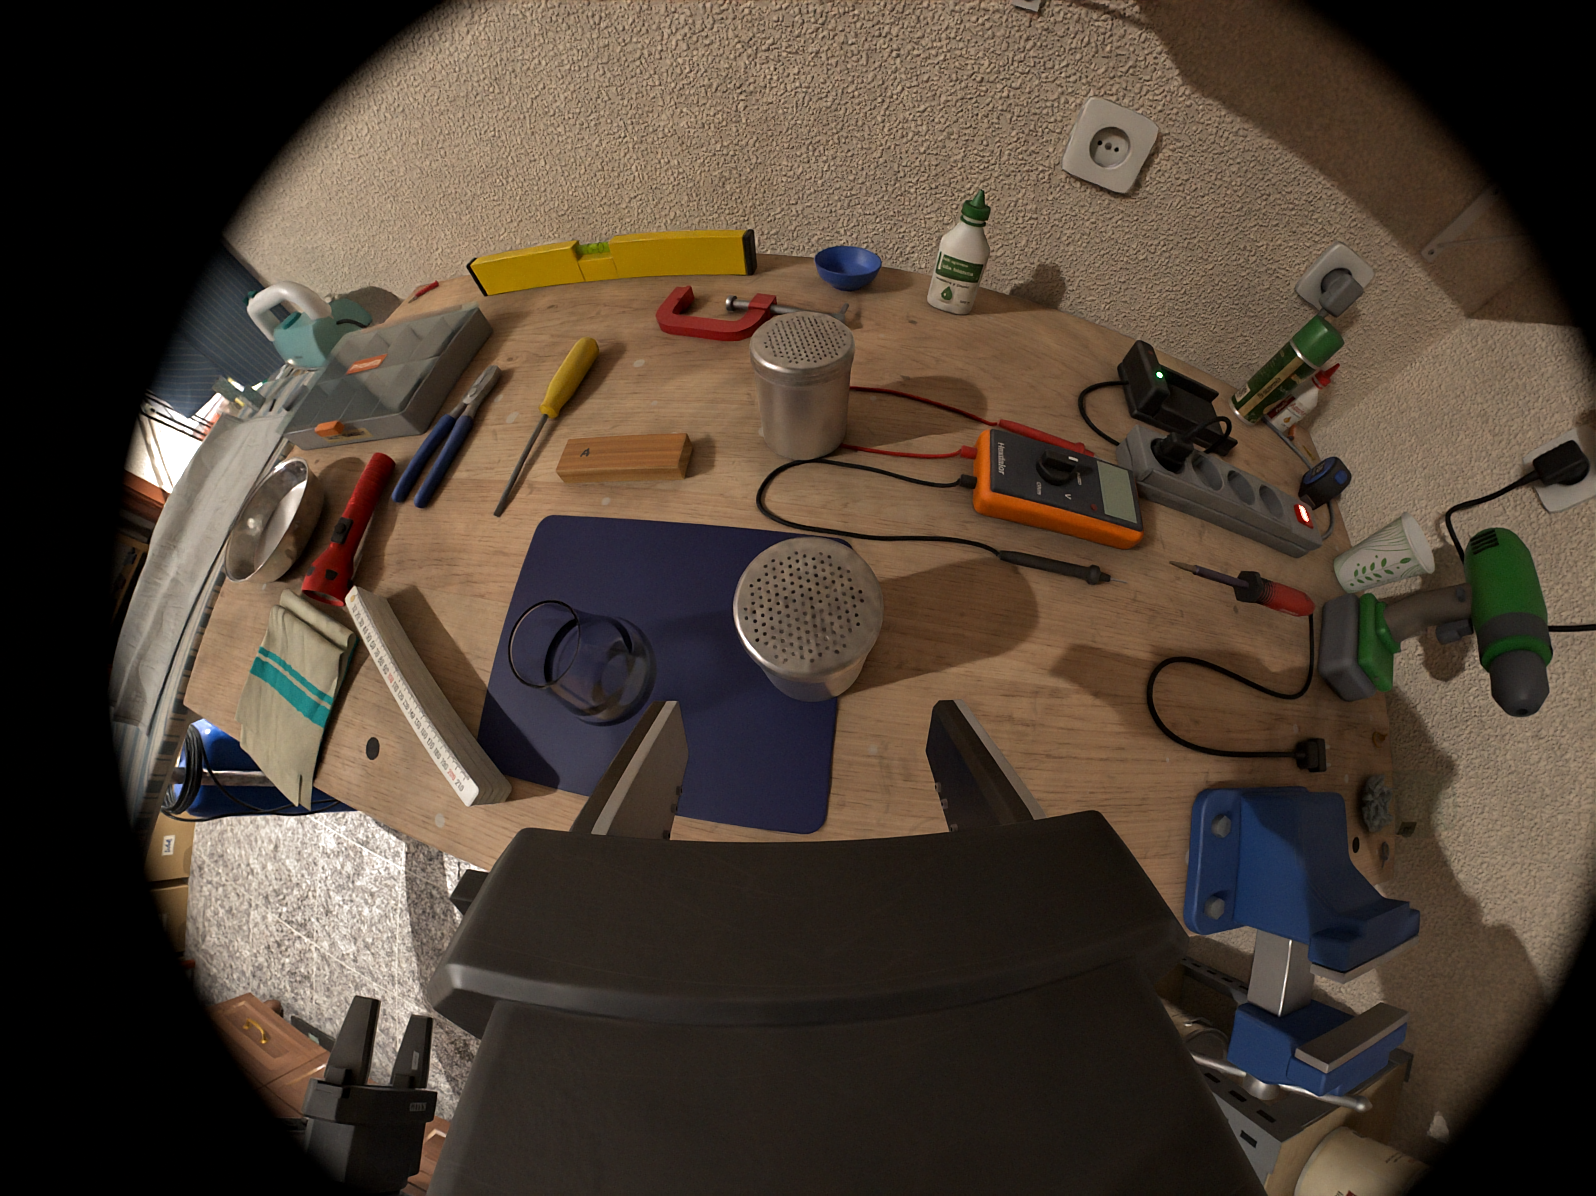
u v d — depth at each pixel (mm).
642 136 260
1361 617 299
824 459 315
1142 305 405
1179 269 344
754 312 345
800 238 395
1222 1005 474
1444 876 236
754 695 263
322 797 546
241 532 195
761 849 52
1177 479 316
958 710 116
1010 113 237
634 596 270
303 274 266
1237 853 255
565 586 265
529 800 224
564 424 304
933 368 364
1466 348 223
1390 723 352
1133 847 263
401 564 250
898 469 324
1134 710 293
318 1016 556
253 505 203
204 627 206
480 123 198
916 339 375
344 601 223
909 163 301
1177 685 303
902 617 290
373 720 214
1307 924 177
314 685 198
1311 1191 127
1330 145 157
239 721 167
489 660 244
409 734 218
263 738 175
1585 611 134
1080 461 310
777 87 228
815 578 192
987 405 358
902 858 53
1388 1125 156
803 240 397
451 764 190
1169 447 307
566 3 123
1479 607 175
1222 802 266
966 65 202
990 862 53
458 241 322
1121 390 399
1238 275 321
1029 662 292
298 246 225
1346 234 221
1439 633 216
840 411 281
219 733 326
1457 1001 169
